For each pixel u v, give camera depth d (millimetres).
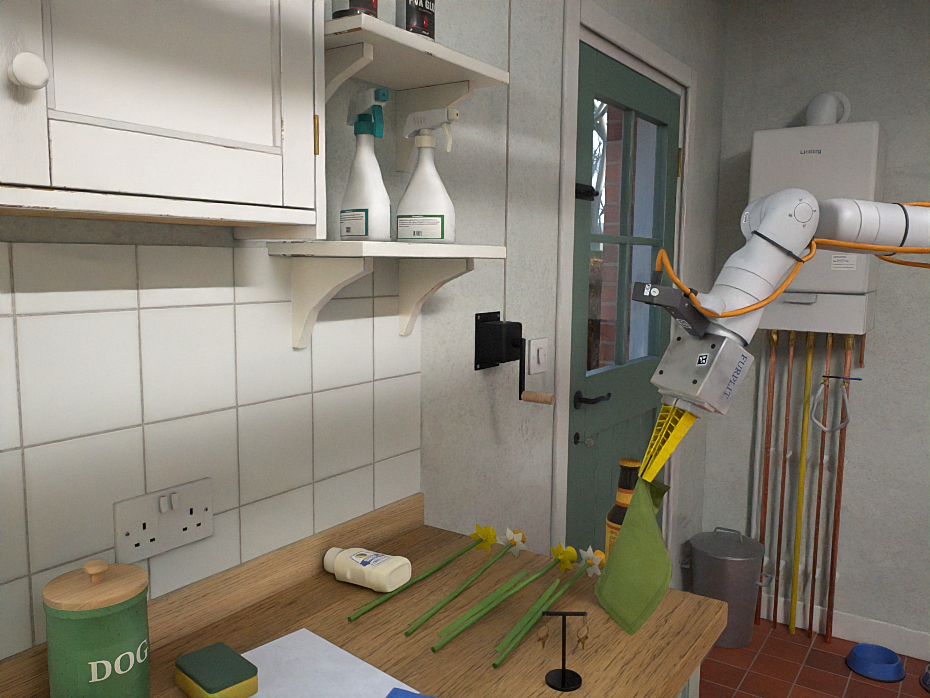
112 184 767
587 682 955
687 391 937
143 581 863
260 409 1159
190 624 1068
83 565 943
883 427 2793
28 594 890
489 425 1730
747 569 2795
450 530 1630
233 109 892
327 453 1287
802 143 2584
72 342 910
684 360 967
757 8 2904
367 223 1130
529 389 1873
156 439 1014
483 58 1599
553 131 1876
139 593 852
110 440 960
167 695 916
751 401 3050
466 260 1322
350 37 1047
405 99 1364
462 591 1212
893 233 986
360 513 1370
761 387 2973
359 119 1151
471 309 1633
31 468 882
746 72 2947
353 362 1324
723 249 3057
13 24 679
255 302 1135
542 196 1854
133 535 987
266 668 978
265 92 929
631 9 2209
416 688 937
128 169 780
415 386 1476
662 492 983
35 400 880
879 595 2852
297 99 961
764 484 2966
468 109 1568
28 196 701
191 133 841
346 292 1296
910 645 2793
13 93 684
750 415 3057
